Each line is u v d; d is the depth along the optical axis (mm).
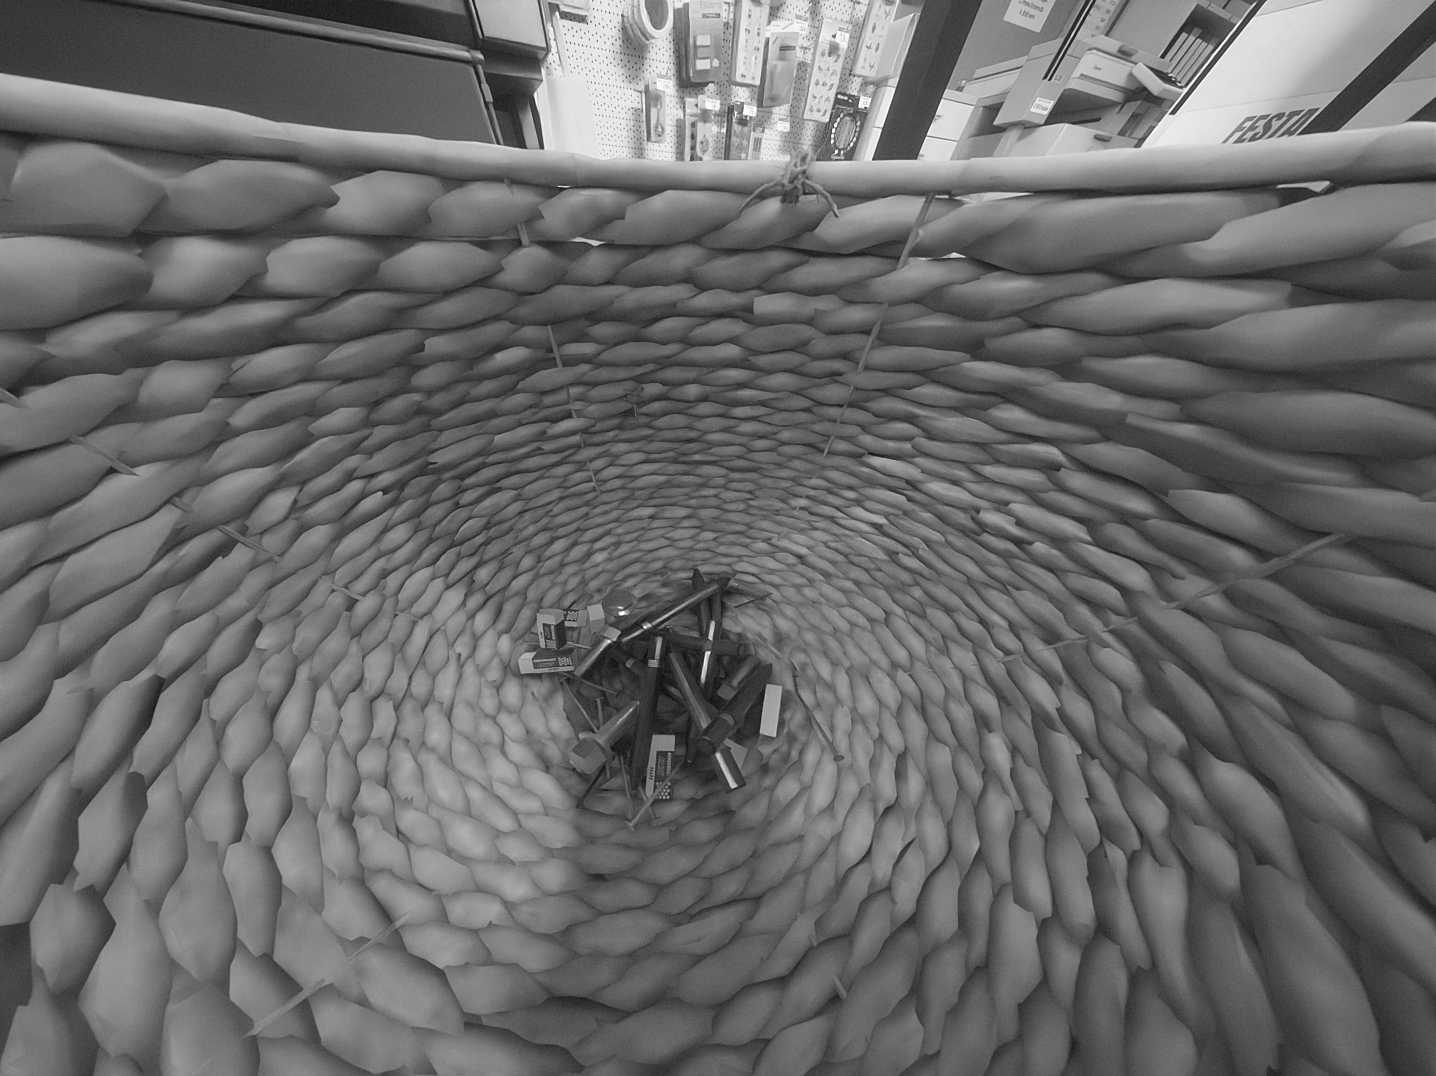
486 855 176
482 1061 110
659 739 240
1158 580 117
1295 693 85
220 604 139
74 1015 79
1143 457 109
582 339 178
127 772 109
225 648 140
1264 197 72
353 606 201
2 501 83
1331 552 79
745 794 225
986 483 173
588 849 192
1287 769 83
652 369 206
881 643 265
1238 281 78
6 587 87
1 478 82
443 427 191
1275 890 78
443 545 247
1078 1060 88
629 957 149
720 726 199
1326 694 80
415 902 146
